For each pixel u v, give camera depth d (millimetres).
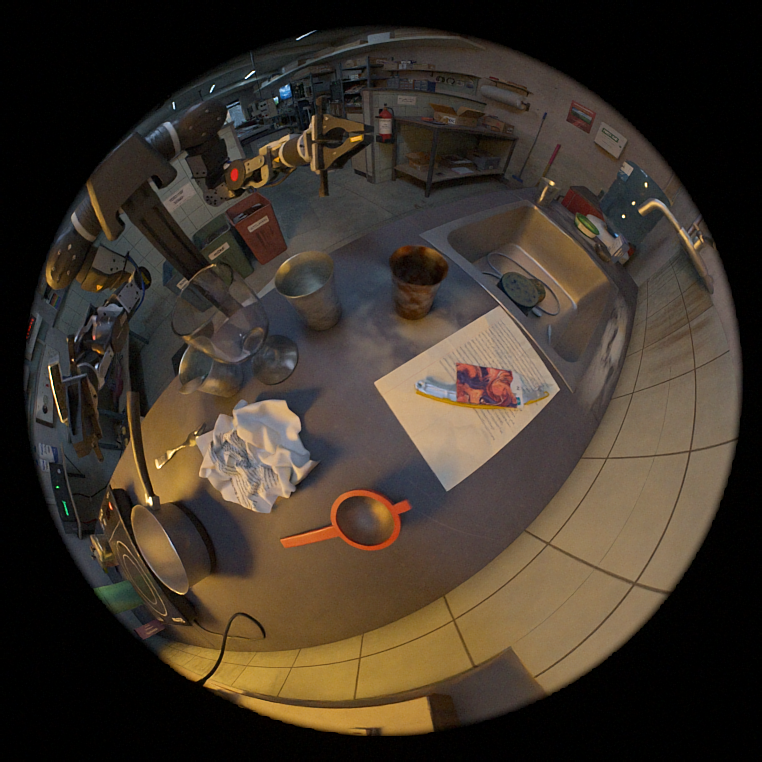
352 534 216
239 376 276
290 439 264
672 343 141
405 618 189
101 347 142
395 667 92
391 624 186
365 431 269
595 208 544
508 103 613
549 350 294
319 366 291
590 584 70
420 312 286
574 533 148
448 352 295
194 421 270
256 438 246
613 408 250
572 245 399
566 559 125
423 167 1451
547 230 437
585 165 742
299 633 174
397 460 260
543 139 858
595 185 845
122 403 810
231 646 126
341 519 222
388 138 1126
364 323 307
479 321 308
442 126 847
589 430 261
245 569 210
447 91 903
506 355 294
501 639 80
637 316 314
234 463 240
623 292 352
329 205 1580
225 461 235
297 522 237
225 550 216
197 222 949
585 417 267
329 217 1523
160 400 278
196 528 205
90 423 82
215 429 243
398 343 299
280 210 1602
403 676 73
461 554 224
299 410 276
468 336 301
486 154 1559
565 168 988
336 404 278
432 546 229
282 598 198
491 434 266
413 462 259
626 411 209
